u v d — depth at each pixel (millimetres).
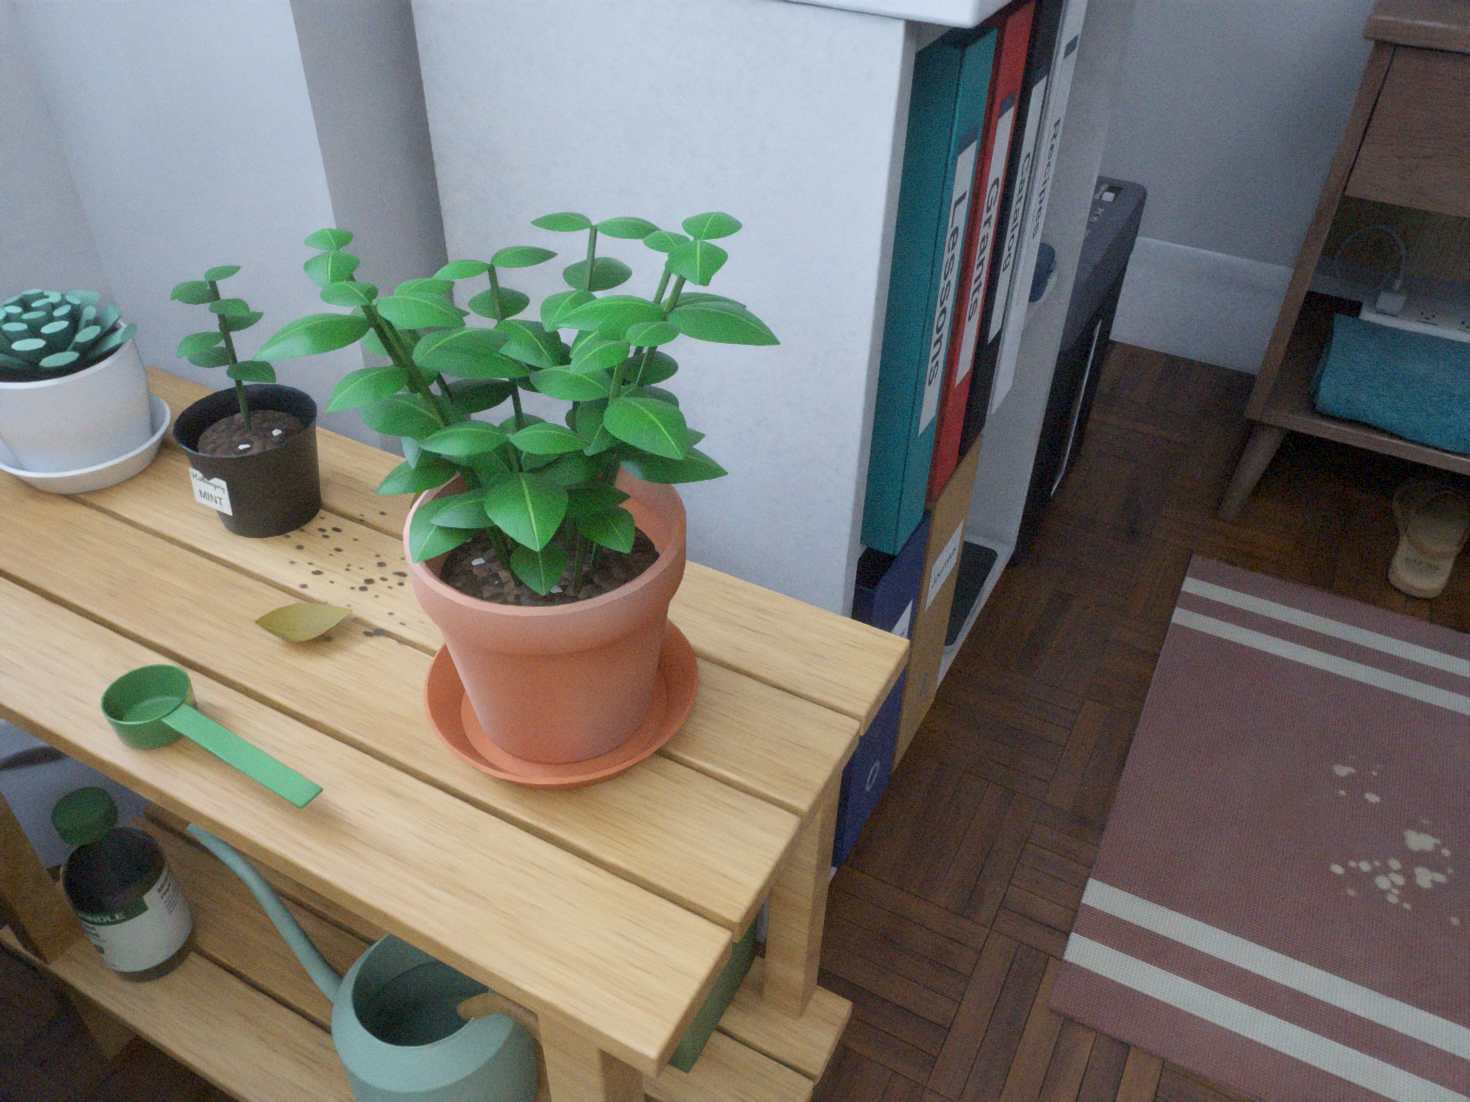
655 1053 395
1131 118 1592
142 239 717
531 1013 591
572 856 457
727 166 556
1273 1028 890
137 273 740
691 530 708
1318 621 1259
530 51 573
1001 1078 860
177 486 645
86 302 627
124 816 993
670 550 438
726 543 699
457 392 443
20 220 716
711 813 475
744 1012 758
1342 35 1423
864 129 512
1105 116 939
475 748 492
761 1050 744
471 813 472
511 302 456
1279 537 1385
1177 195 1619
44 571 586
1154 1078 862
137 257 730
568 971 418
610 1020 404
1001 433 1150
